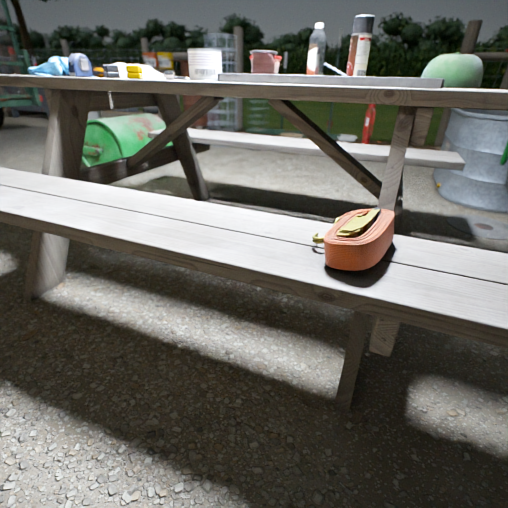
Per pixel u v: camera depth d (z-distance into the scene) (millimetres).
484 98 702
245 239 721
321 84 864
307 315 1169
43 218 797
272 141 1887
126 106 1494
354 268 576
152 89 992
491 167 2098
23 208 852
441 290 561
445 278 597
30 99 3990
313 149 1731
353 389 826
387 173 797
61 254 1289
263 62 1033
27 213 822
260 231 761
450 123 2723
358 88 784
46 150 1177
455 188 2316
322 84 864
